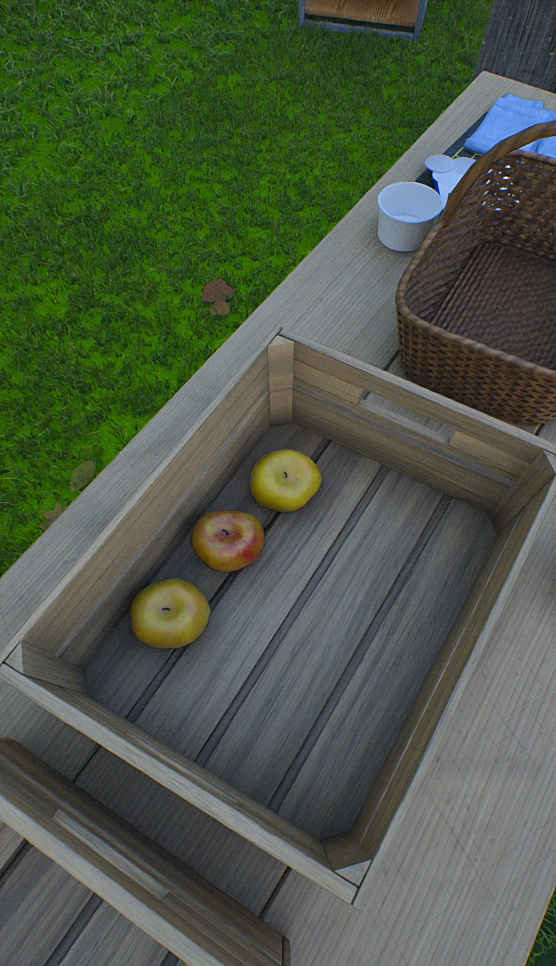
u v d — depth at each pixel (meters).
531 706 0.590
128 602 0.606
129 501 0.503
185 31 2.523
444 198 0.914
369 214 0.924
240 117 2.227
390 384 0.569
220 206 2.009
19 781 0.452
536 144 1.007
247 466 0.704
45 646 0.490
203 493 0.638
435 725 0.429
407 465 0.679
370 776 0.553
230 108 2.249
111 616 0.584
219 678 0.591
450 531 0.669
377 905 0.512
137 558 0.570
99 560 0.498
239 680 0.590
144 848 0.488
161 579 0.637
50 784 0.495
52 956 0.492
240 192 2.045
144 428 0.734
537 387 0.645
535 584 0.649
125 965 0.485
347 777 0.552
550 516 0.688
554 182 0.798
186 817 0.540
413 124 2.233
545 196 0.813
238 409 0.604
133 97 2.260
